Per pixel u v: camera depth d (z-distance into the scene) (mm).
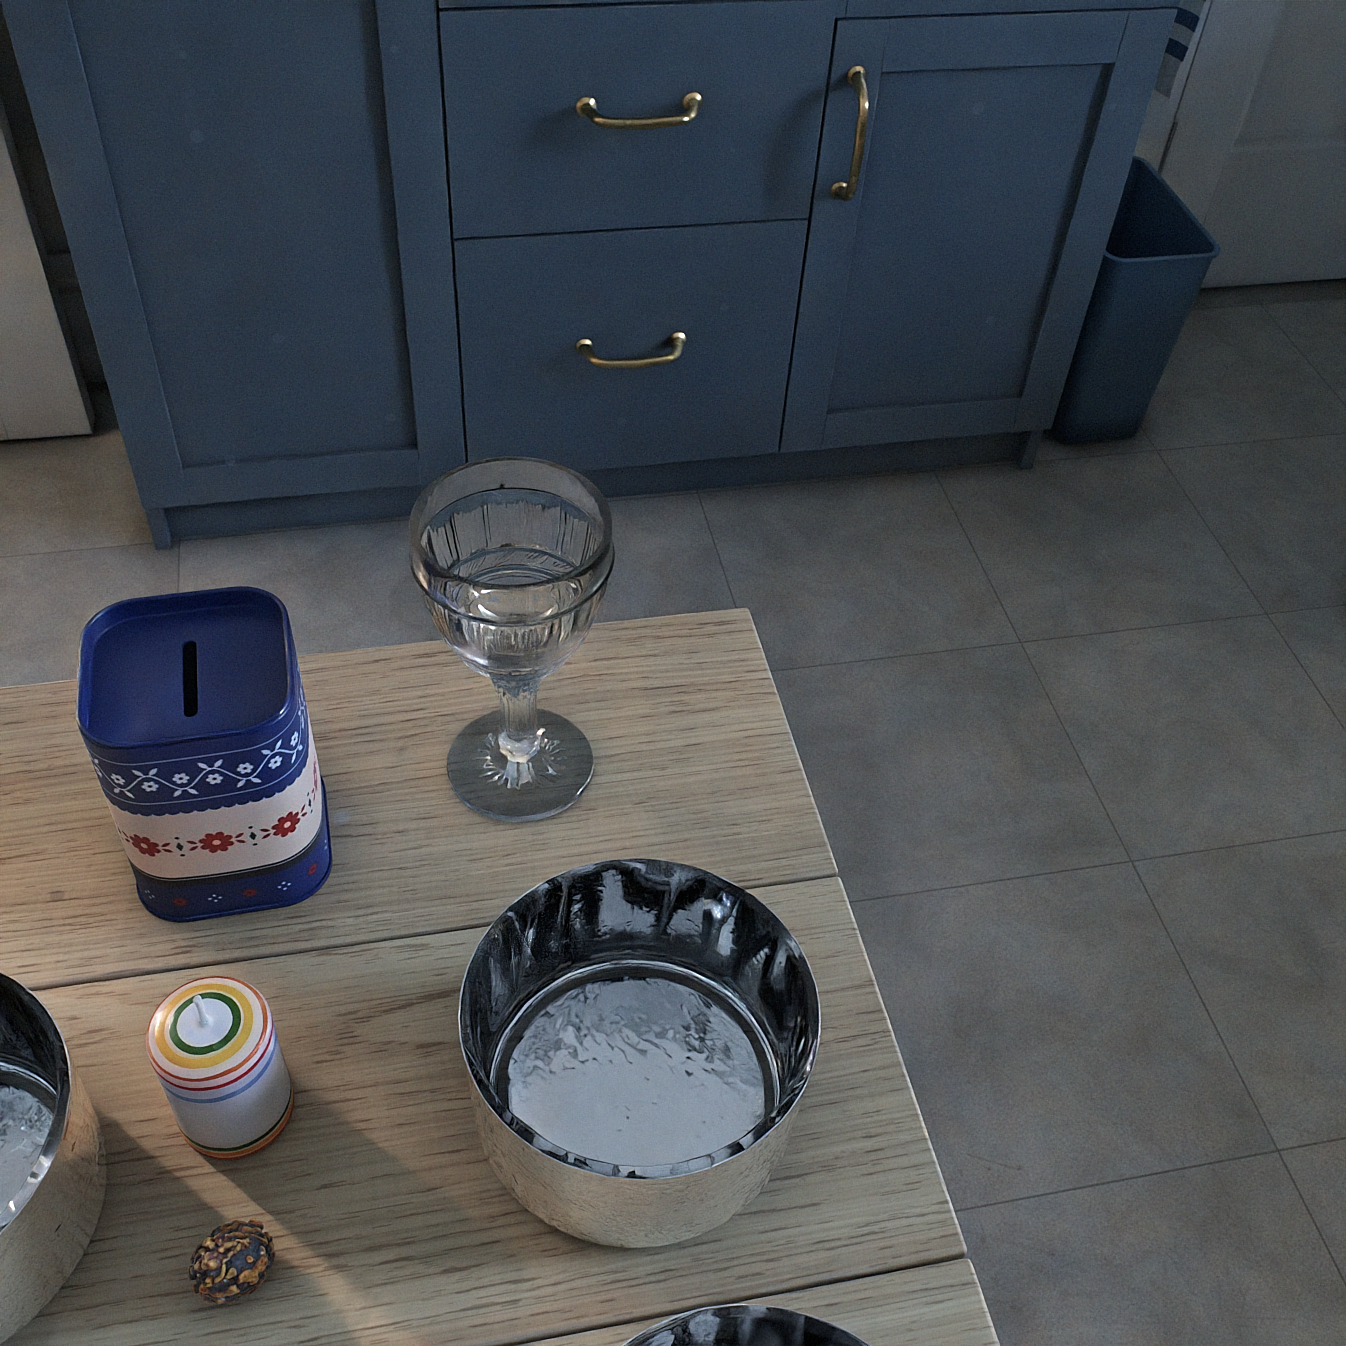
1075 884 1530
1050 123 1603
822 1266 491
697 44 1448
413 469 1761
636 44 1436
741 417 1805
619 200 1555
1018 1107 1353
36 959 554
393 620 1737
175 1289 474
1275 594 1854
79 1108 462
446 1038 541
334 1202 497
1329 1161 1334
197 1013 476
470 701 654
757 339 1724
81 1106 466
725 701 663
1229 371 2186
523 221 1550
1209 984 1455
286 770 526
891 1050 547
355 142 1458
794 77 1494
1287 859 1567
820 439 1858
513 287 1606
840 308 1716
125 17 1329
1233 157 2156
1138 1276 1253
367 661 667
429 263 1564
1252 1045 1411
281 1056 498
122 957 556
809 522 1899
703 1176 451
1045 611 1809
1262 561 1896
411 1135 514
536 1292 480
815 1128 525
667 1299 481
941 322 1771
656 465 1886
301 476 1735
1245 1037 1417
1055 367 1850
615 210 1563
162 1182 498
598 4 1405
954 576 1844
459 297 1602
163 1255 482
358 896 581
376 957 562
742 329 1709
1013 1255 1259
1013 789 1612
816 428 1843
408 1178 504
